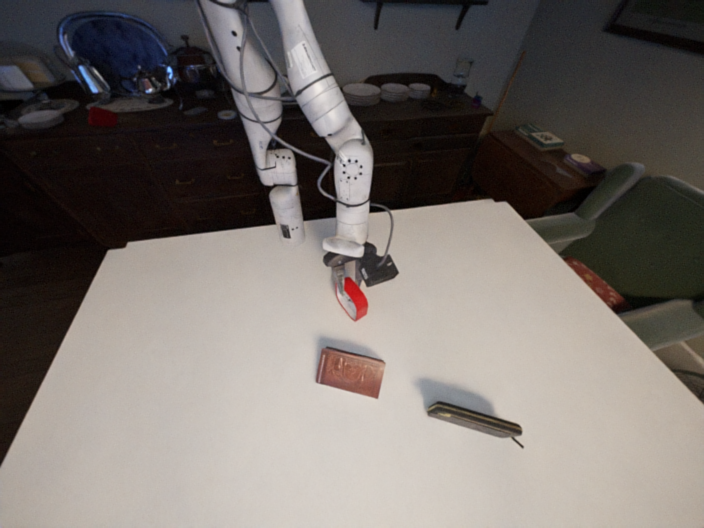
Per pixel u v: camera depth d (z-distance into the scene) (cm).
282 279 81.3
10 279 174.6
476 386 63.3
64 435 53.7
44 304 163.9
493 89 214.1
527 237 98.6
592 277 126.7
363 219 52.3
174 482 49.8
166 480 49.9
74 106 140.2
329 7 151.0
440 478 51.8
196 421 56.2
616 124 146.2
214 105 149.7
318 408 58.8
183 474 50.6
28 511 46.5
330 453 53.7
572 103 166.0
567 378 65.5
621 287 132.9
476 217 105.0
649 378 66.4
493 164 184.9
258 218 193.4
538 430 57.9
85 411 56.6
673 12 118.9
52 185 141.3
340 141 47.1
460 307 77.5
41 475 49.6
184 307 73.6
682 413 61.4
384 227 98.8
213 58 133.3
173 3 134.9
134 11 133.7
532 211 161.0
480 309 77.4
